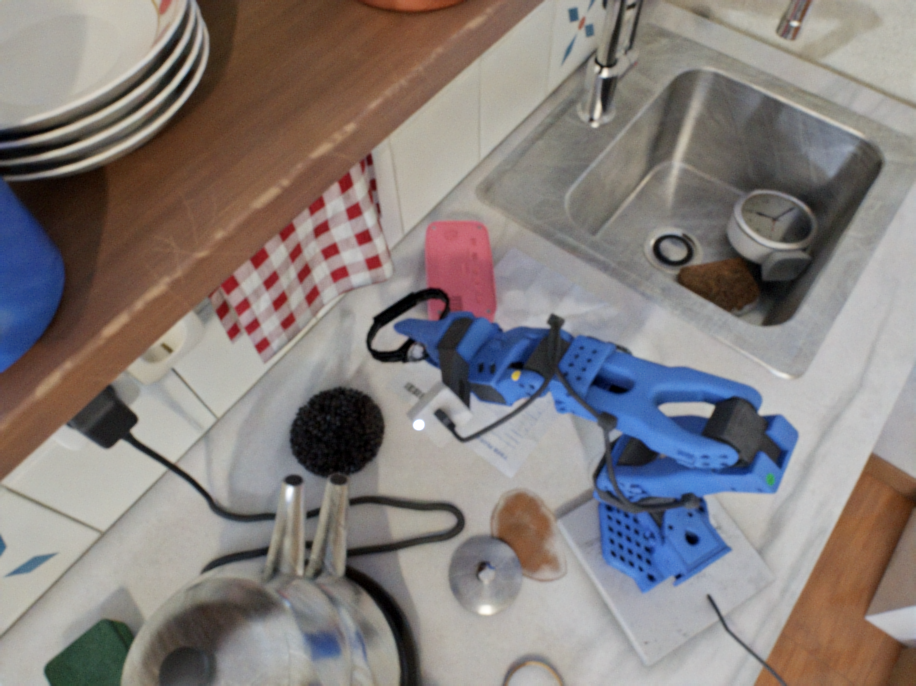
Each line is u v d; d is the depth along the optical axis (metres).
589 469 0.656
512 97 0.830
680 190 1.057
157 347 0.523
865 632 1.387
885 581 1.416
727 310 0.926
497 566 0.604
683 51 0.959
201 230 0.238
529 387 0.472
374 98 0.271
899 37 0.863
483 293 0.715
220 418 0.698
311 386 0.708
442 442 0.482
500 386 0.484
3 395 0.207
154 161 0.256
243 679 0.339
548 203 0.822
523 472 0.656
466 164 0.829
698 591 0.582
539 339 0.501
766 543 0.616
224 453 0.673
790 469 0.651
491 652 0.576
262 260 0.487
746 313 0.941
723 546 0.534
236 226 0.241
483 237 0.754
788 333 0.724
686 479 0.447
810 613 1.410
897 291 0.750
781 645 1.380
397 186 0.726
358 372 0.715
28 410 0.208
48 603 0.603
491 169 0.855
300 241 0.521
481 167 0.857
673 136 1.043
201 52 0.255
